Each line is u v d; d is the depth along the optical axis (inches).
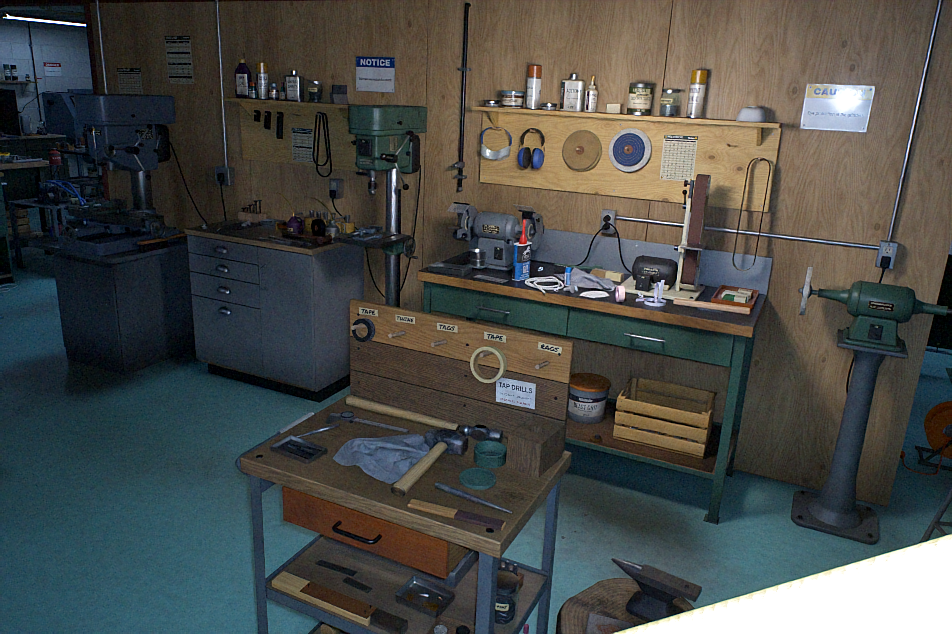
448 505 63.32
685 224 122.69
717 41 122.46
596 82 133.03
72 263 168.39
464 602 73.52
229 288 160.76
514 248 129.66
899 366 122.34
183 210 187.49
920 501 131.69
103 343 170.57
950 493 107.18
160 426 147.05
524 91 139.47
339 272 158.22
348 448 71.78
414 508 62.48
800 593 11.74
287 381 159.88
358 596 73.71
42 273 252.59
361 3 150.27
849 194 119.35
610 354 144.92
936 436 143.49
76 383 165.42
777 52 118.92
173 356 183.16
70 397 158.24
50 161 259.32
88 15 186.40
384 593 74.31
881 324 112.30
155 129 176.46
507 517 61.94
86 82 406.73
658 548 114.66
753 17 119.21
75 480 126.40
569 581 106.02
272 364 160.64
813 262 124.28
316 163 161.41
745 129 123.12
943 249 115.40
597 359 146.43
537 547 113.56
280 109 164.99
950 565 10.45
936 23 107.98
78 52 399.62
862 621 10.89
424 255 158.52
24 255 275.62
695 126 126.54
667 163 130.12
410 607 72.29
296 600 72.08
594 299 121.00
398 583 75.88
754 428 135.78
